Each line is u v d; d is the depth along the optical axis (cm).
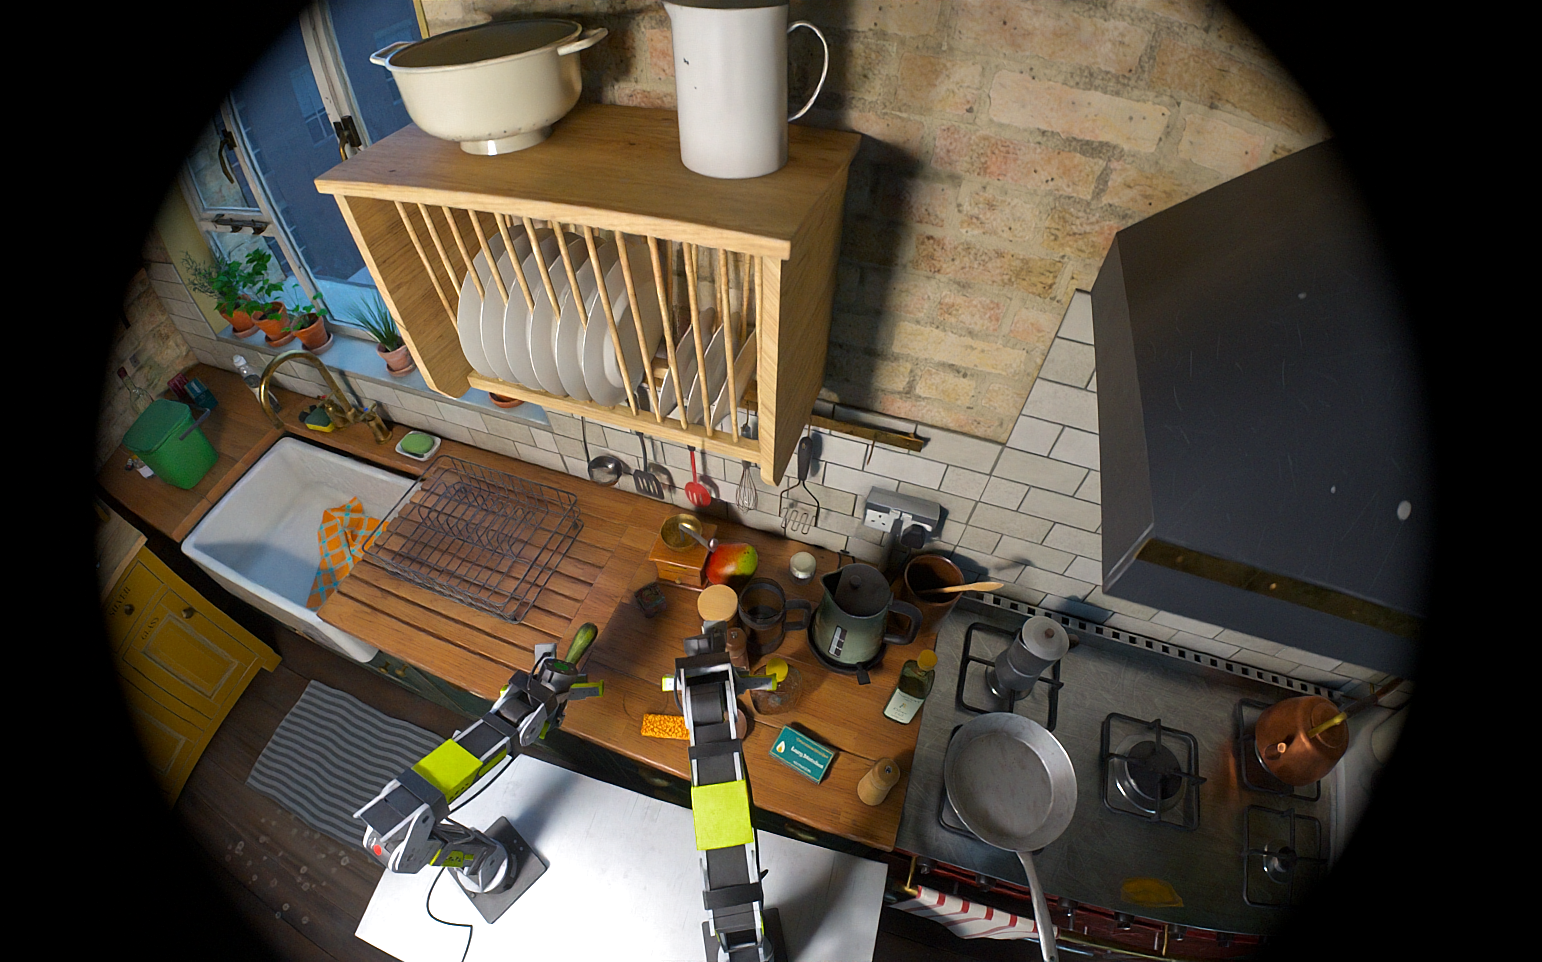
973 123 67.8
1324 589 38.8
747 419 114.4
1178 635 124.4
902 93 67.6
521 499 154.3
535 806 112.5
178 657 168.9
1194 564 41.7
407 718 203.2
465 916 99.3
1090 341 82.0
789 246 54.6
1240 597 42.8
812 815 107.8
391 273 80.0
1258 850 99.2
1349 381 36.6
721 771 73.6
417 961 93.6
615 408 96.6
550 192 60.8
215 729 187.2
